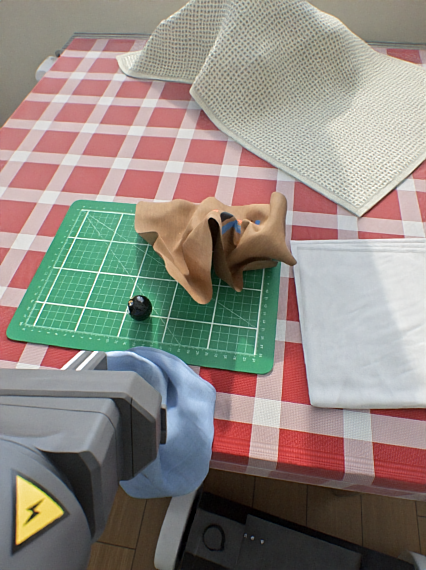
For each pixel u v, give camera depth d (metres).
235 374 0.372
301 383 0.365
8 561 0.098
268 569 0.724
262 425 0.344
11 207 0.520
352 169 0.533
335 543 0.745
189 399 0.335
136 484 0.384
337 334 0.388
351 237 0.466
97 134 0.609
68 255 0.464
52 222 0.501
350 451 0.328
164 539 0.756
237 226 0.421
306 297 0.414
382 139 0.569
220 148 0.576
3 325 0.414
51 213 0.511
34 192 0.535
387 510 0.930
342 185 0.515
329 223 0.481
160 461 0.344
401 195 0.504
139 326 0.404
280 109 0.613
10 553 0.099
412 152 0.548
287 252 0.388
